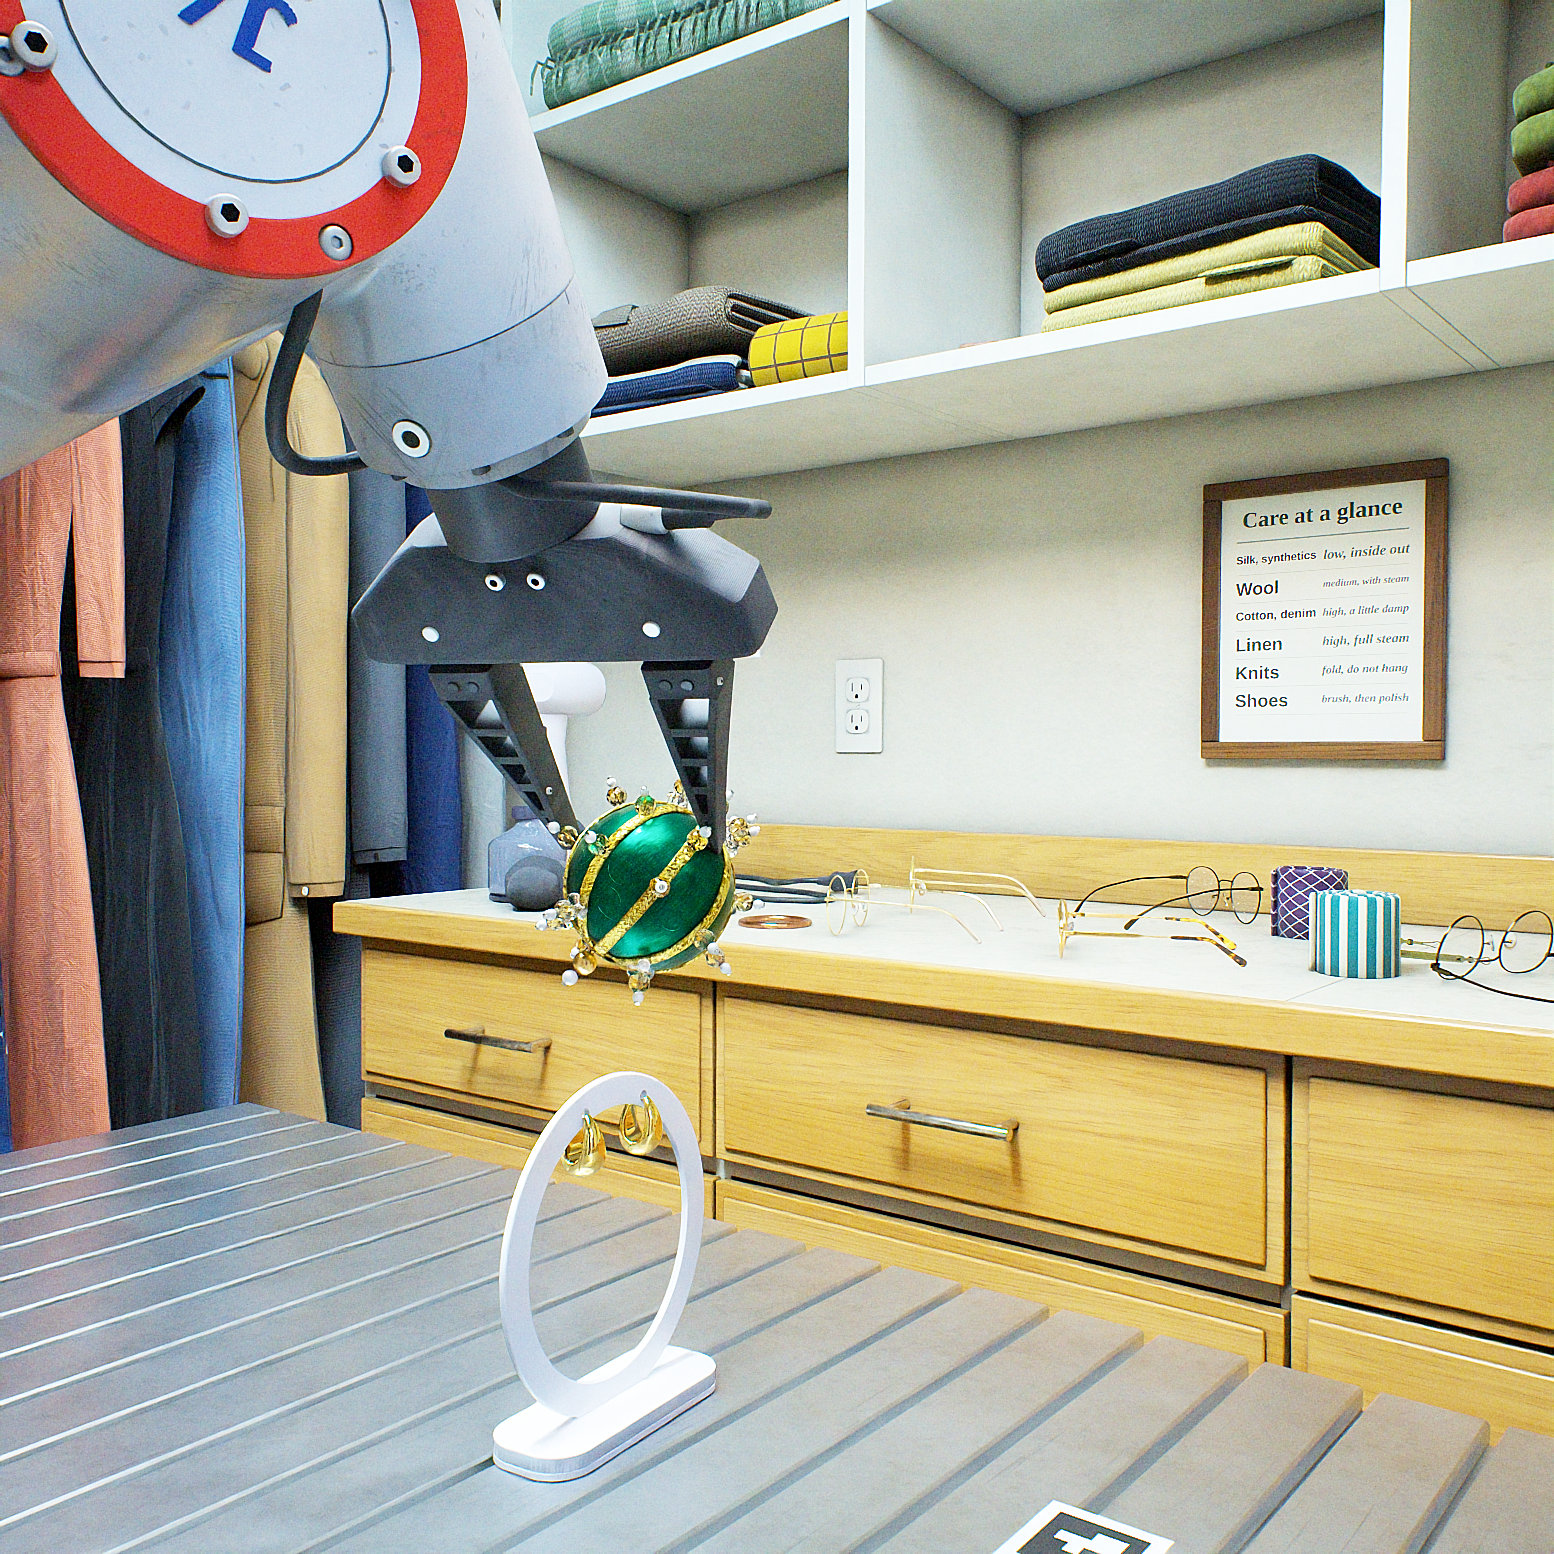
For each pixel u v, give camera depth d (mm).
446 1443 722
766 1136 1269
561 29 1700
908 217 1518
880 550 1828
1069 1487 681
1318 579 1497
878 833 1800
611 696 2113
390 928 1552
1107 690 1646
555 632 487
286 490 1723
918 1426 740
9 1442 726
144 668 1642
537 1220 1063
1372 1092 962
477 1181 1155
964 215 1604
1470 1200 927
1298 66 1511
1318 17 1471
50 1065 1575
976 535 1745
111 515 1501
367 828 1768
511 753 544
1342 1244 975
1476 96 1306
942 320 1572
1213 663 1556
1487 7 1328
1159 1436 733
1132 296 1307
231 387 1639
